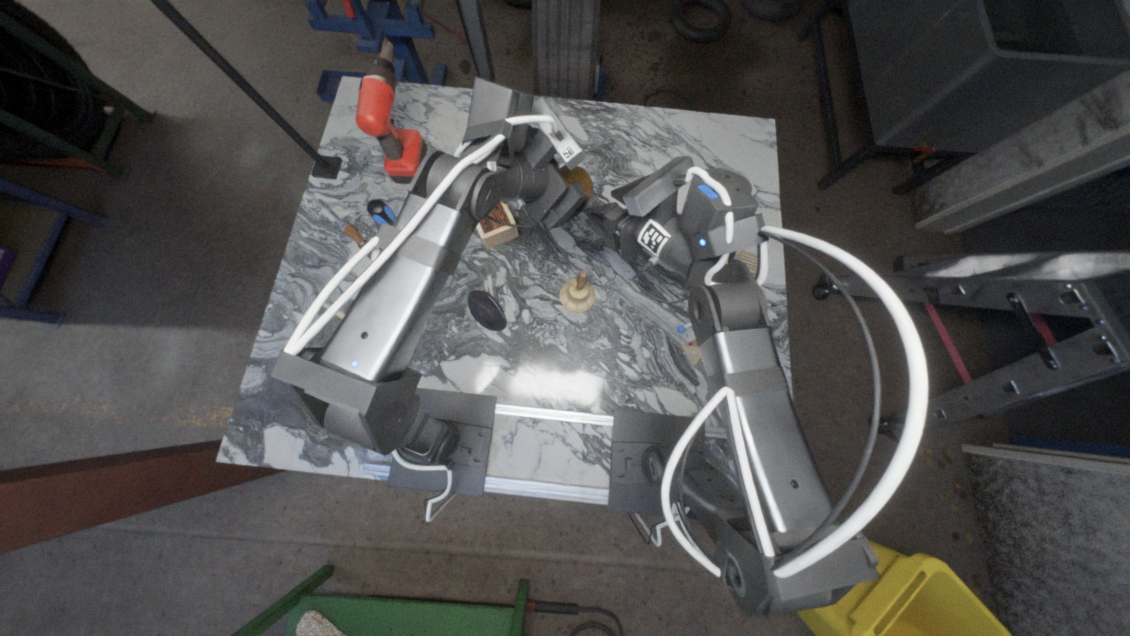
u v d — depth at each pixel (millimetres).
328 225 855
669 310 817
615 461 698
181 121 1841
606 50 2016
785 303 826
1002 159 1427
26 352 1527
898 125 1379
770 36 2065
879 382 202
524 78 1954
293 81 1920
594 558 1368
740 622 1324
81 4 2030
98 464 638
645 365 783
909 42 1349
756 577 283
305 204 868
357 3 1141
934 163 1693
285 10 2047
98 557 1339
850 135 1897
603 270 839
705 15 2098
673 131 944
